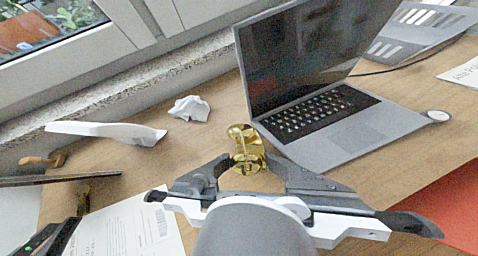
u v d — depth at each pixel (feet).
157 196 0.285
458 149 0.689
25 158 0.983
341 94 0.937
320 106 0.924
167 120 1.209
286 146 0.823
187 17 0.981
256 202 0.169
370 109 0.843
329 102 0.926
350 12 0.524
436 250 1.907
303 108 0.937
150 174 0.957
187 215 0.221
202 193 0.262
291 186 0.252
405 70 0.999
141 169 0.993
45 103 1.110
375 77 1.018
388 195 0.648
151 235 0.751
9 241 0.985
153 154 1.043
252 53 0.508
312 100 0.962
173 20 0.958
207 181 0.276
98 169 1.070
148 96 1.268
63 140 1.277
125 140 1.001
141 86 1.042
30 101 1.046
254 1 1.099
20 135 0.952
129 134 0.766
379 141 0.736
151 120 1.249
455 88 0.857
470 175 0.937
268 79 0.665
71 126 0.615
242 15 1.203
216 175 0.407
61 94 1.104
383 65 1.063
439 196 0.924
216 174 0.407
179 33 1.097
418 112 0.823
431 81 0.913
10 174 1.363
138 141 0.939
